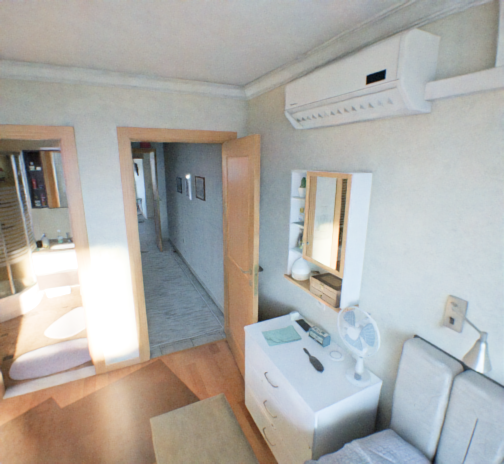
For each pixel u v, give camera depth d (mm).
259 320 2854
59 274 3821
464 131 1045
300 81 1577
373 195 1453
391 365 1450
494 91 943
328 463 1112
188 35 1458
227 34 1446
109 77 2076
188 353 2850
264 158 2440
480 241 1034
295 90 1626
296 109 1657
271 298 2576
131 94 2204
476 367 911
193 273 4861
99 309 2454
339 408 1382
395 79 1063
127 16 1258
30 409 2174
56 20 1282
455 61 1046
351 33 1376
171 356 2803
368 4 1151
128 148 2269
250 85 2375
